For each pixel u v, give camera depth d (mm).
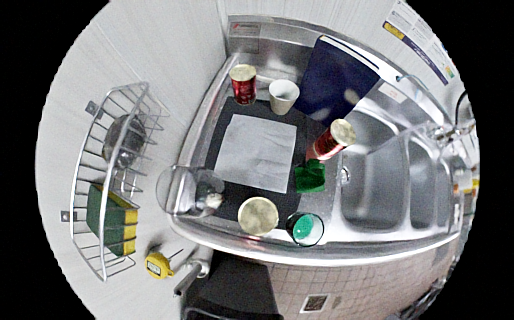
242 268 950
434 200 367
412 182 582
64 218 53
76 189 84
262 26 304
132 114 95
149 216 269
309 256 275
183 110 332
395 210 408
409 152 549
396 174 455
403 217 353
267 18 279
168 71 222
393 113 428
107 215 99
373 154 641
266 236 332
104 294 78
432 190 398
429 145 429
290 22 278
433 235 304
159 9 102
